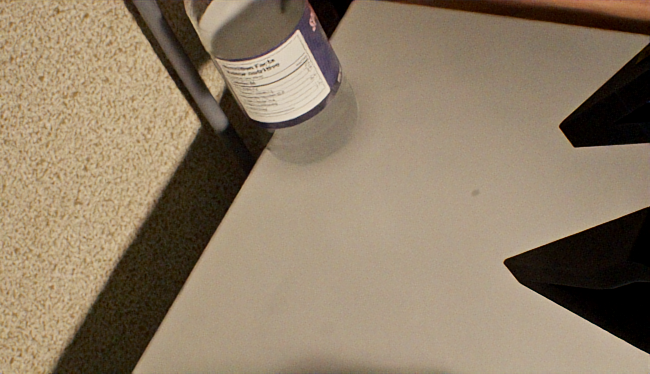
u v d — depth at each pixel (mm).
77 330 1356
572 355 1148
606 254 520
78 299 1352
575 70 1291
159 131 1399
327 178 1309
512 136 1274
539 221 1221
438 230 1246
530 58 1313
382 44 1372
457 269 1220
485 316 1189
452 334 1189
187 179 1436
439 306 1206
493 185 1253
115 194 1368
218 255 1300
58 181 1314
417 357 1188
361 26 1392
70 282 1342
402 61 1354
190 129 1429
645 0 1337
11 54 1254
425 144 1297
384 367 1192
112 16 1334
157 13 1320
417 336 1198
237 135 1428
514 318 1180
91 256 1356
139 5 1310
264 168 1336
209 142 1452
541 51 1313
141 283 1409
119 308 1392
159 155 1403
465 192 1258
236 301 1269
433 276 1223
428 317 1204
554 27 1323
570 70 1293
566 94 1280
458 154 1281
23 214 1289
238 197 1328
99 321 1375
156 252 1419
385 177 1291
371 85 1350
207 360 1246
